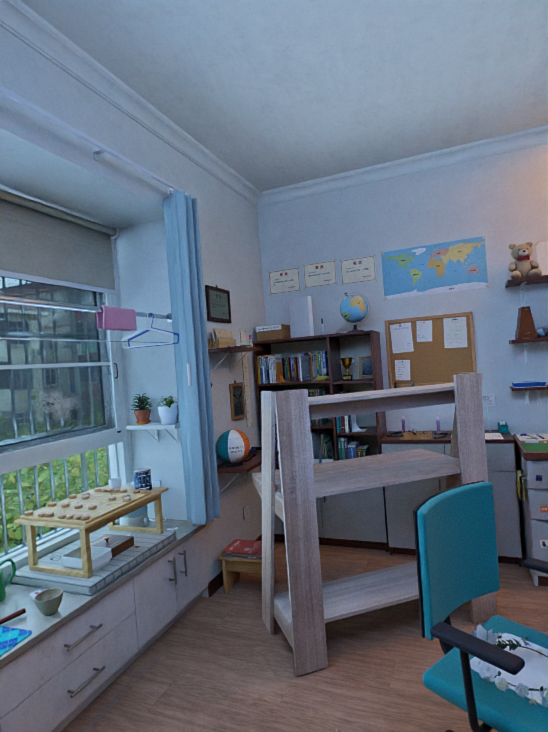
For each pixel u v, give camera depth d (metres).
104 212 2.502
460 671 1.274
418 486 2.920
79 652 1.761
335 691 1.818
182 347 2.412
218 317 2.955
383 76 2.229
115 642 1.938
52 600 1.690
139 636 2.077
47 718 1.614
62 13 1.701
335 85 2.273
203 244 2.859
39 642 1.605
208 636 2.256
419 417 3.269
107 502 2.134
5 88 1.528
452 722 1.623
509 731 1.087
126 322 2.282
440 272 3.181
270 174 3.279
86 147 1.983
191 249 2.447
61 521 1.923
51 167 1.929
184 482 2.503
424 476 2.138
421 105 2.515
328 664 1.982
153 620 2.174
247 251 3.464
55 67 1.852
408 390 2.132
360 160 3.158
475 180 3.078
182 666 2.042
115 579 1.957
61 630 1.692
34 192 2.170
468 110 2.604
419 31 1.936
